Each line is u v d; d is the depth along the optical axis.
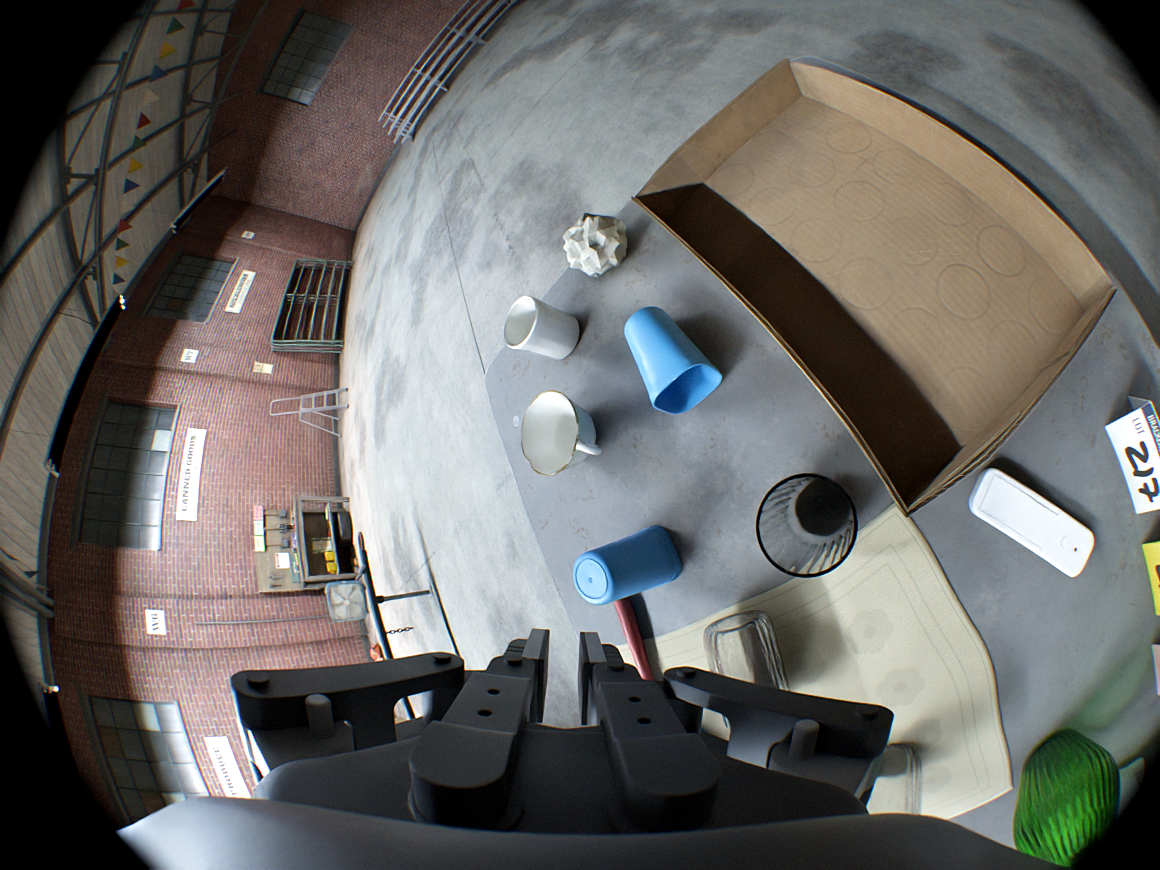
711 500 0.340
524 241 1.898
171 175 2.249
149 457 2.273
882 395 0.245
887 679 0.208
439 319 2.535
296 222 6.533
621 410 0.418
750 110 0.286
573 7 2.256
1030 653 0.122
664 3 1.394
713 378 0.345
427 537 2.379
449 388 2.278
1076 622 0.095
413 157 4.924
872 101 0.194
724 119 0.294
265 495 3.669
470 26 4.715
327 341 5.400
